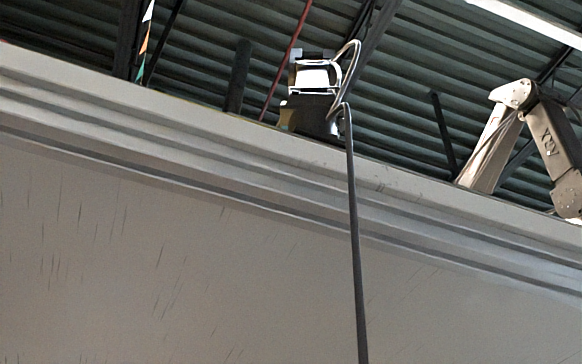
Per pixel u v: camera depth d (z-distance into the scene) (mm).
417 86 4259
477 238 541
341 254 604
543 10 3737
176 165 453
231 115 507
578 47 2850
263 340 768
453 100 4339
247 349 792
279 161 499
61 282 685
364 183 516
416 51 4029
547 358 756
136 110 466
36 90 449
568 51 3934
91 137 436
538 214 579
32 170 532
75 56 4289
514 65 4067
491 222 546
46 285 692
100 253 632
